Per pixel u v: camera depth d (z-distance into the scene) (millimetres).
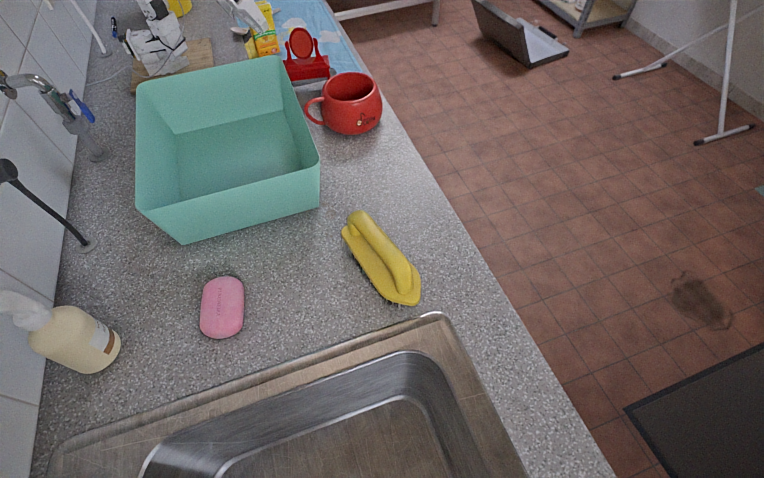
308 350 517
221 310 522
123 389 494
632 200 1816
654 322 1471
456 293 560
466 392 479
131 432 462
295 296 564
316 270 588
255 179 697
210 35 1001
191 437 484
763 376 1343
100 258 610
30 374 484
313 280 578
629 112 2184
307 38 756
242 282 579
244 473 583
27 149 611
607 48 2566
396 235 622
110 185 701
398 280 502
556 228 1734
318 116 800
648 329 1456
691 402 1300
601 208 1793
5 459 417
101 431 462
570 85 2342
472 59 2529
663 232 1708
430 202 660
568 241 1692
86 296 572
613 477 427
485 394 476
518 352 509
